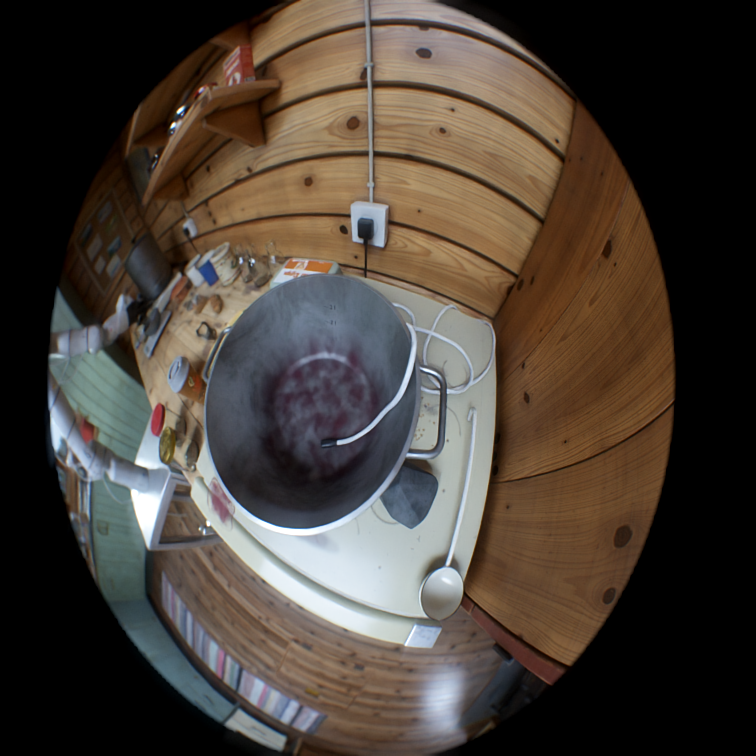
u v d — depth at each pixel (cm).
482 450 25.9
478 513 21.9
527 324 24.0
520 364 25.3
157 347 47.3
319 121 19.7
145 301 33.4
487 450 25.8
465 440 26.9
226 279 52.9
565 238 11.3
